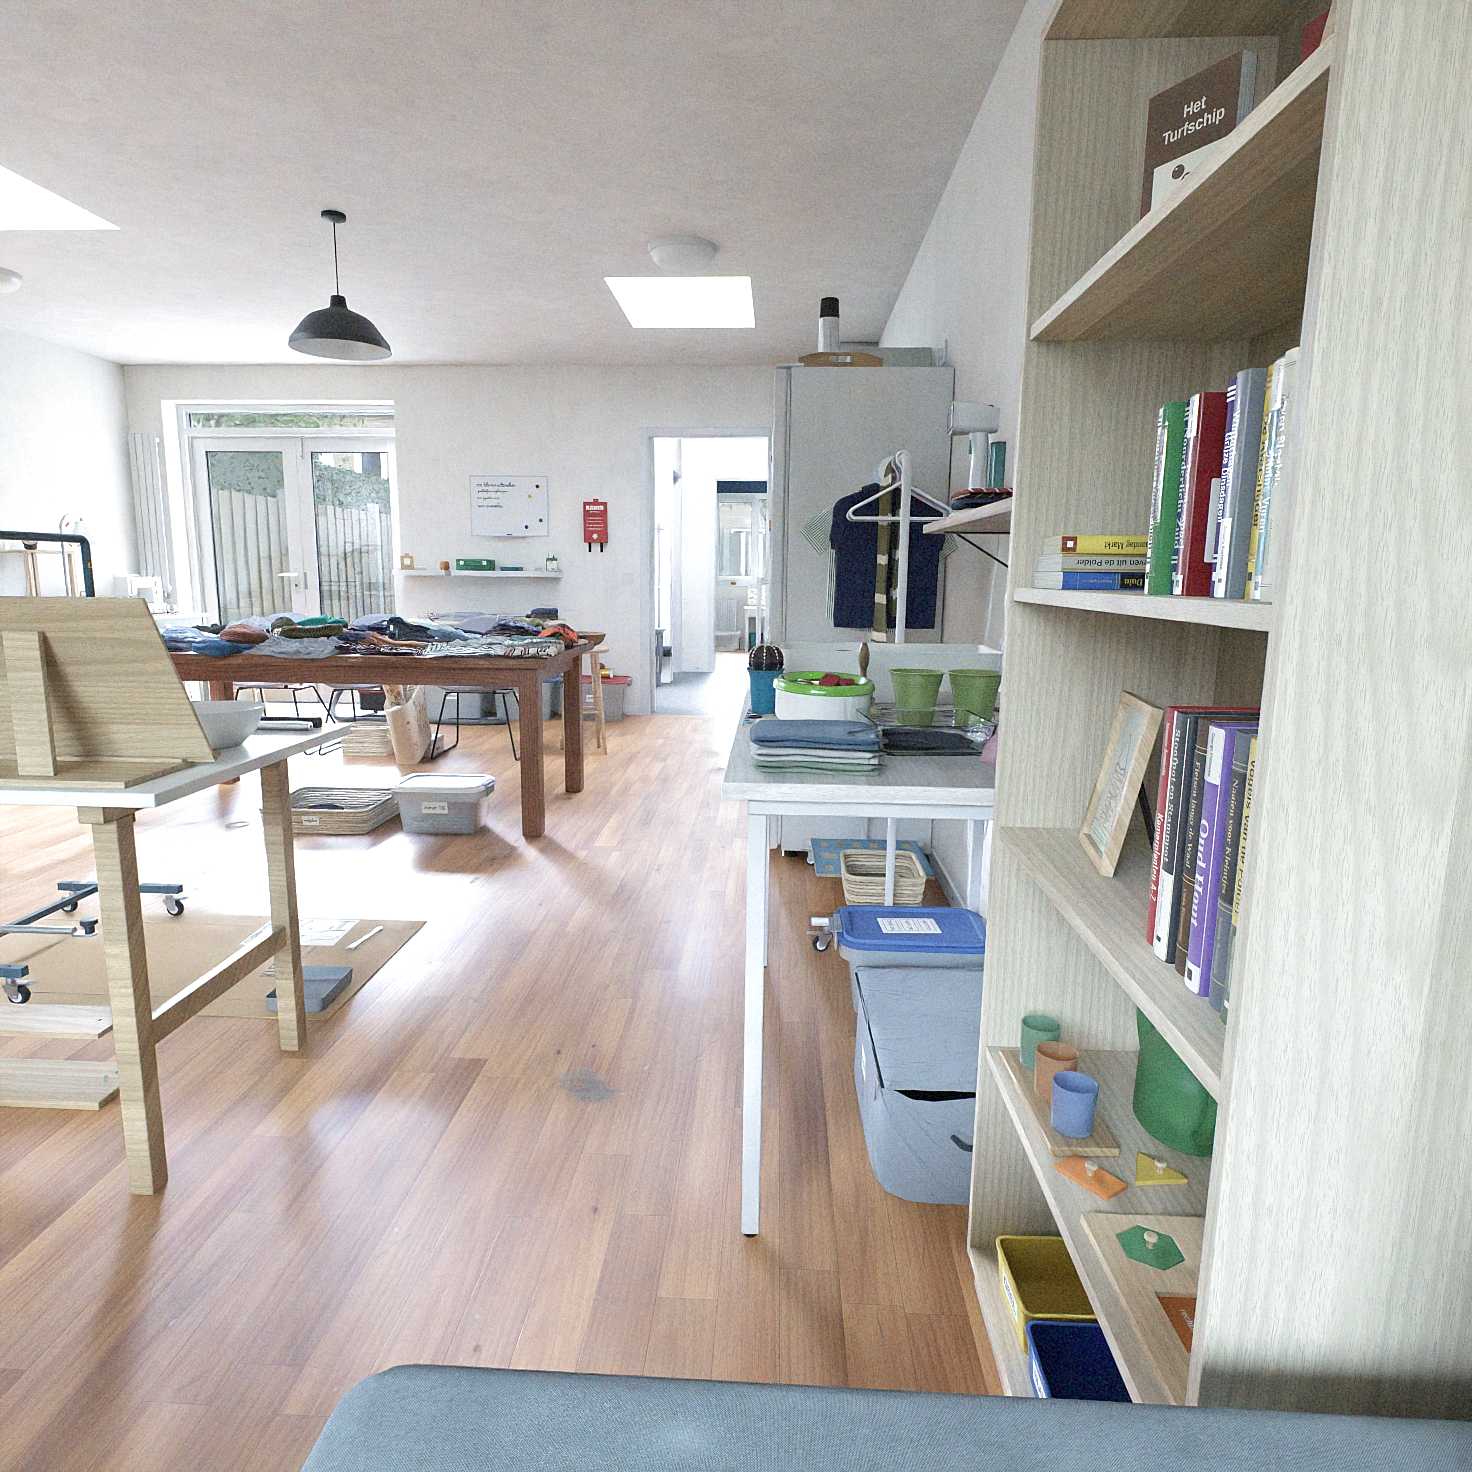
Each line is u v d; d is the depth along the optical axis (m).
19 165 3.576
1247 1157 0.659
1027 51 2.462
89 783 1.525
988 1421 0.575
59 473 6.532
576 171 3.572
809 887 3.399
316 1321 1.420
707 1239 1.603
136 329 6.054
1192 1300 0.919
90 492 6.829
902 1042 1.843
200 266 4.761
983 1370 1.346
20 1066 2.095
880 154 3.397
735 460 10.215
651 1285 1.499
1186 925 0.851
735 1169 1.792
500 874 3.503
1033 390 1.260
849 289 5.021
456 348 6.475
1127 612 0.880
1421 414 0.572
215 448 7.455
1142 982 0.844
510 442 7.087
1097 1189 1.080
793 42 2.685
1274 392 0.706
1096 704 1.326
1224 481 0.783
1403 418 0.572
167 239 4.371
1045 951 1.391
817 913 3.141
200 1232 1.606
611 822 4.242
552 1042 2.264
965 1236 1.618
